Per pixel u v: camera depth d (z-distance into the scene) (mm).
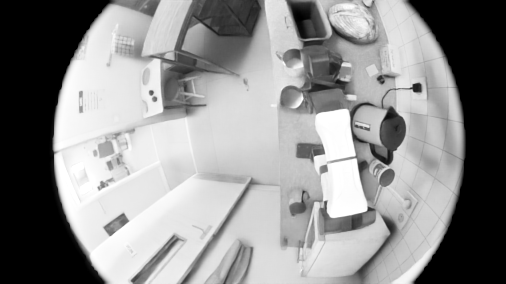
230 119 1626
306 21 394
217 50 1402
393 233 307
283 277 570
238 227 1070
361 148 491
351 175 168
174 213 1069
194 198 1345
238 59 1376
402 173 349
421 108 224
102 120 629
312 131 541
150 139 2313
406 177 318
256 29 1201
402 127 240
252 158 1694
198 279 532
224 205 1213
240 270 639
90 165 2107
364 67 388
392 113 284
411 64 215
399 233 268
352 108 458
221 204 1231
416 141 269
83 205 609
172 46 523
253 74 1388
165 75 1335
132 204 1583
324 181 306
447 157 111
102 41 374
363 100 434
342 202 162
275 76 518
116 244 482
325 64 197
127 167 3114
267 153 1616
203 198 1344
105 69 540
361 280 368
